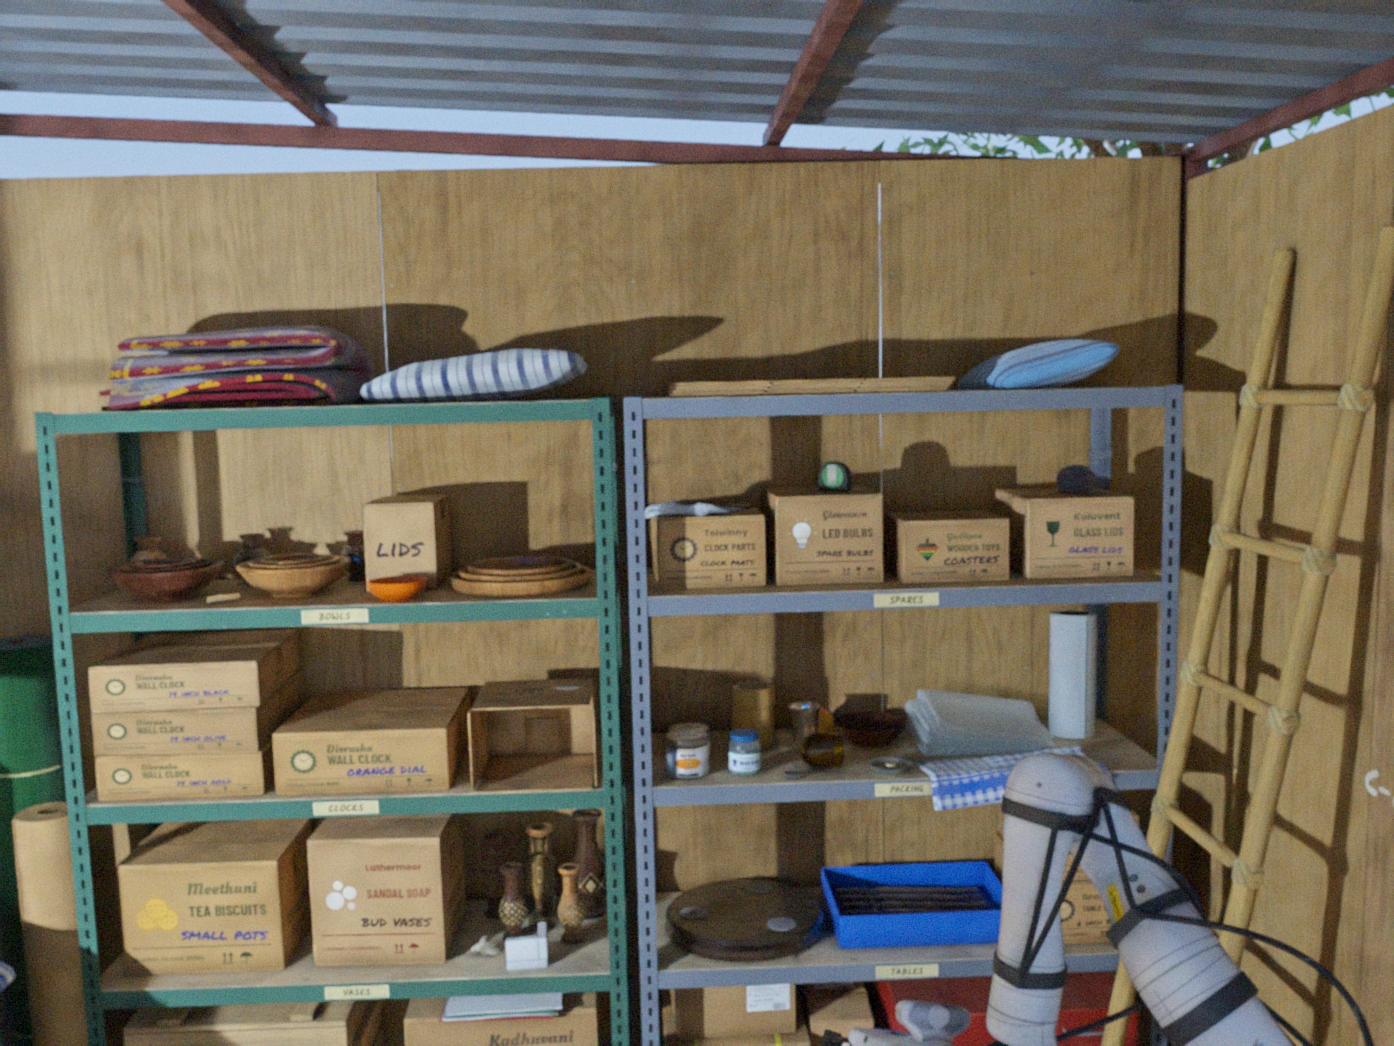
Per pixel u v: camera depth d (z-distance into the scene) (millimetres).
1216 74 2491
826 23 2071
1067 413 3154
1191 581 3138
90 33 2442
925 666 3217
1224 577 2656
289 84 2693
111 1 2229
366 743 2754
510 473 3123
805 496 2797
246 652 2831
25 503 3089
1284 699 2299
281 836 2973
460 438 3108
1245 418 2622
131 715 2731
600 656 2715
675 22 2264
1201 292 3036
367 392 2704
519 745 3003
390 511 2847
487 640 3169
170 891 2818
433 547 2860
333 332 2788
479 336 3081
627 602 3171
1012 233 3098
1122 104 2717
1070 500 2810
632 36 2337
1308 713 2593
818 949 2896
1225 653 2962
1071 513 2812
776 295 3095
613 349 3096
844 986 3140
